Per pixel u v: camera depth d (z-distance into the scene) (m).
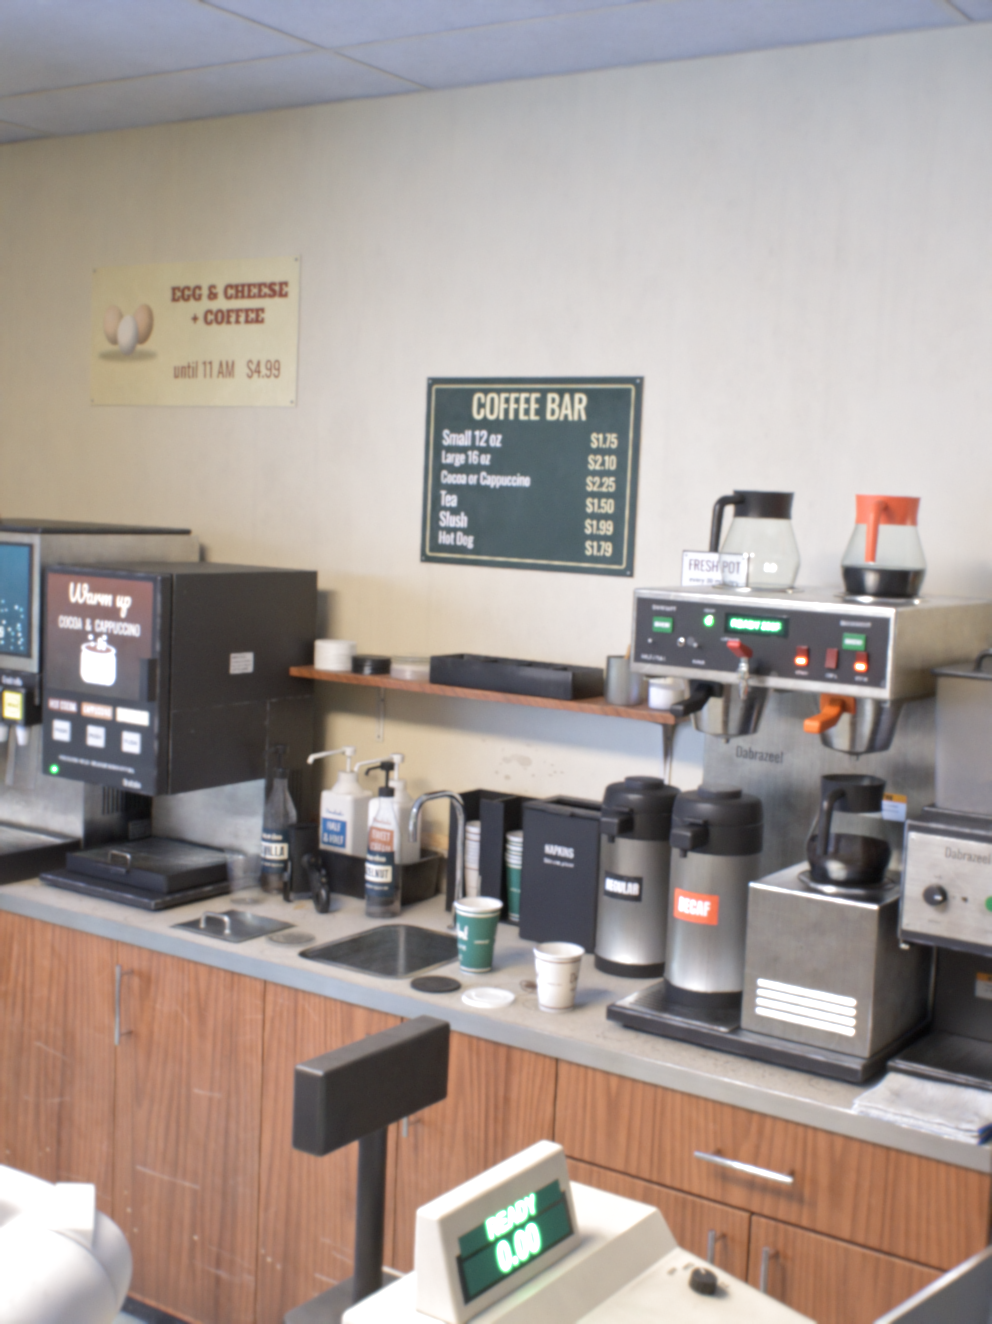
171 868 3.606
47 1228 0.811
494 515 3.655
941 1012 2.808
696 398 3.364
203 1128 3.316
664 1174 2.718
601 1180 2.788
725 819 2.821
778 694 2.697
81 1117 3.521
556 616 3.587
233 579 3.580
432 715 3.793
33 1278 0.771
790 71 3.207
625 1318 1.480
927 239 3.076
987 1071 2.616
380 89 3.696
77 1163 3.537
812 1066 2.649
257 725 3.688
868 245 3.140
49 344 4.439
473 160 3.634
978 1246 2.425
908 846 2.607
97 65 3.593
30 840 3.843
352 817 3.728
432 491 3.746
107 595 3.490
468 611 3.717
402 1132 2.971
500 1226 1.443
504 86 3.577
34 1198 0.826
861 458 3.174
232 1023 3.252
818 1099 2.562
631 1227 1.582
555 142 3.514
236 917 3.463
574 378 3.518
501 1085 2.893
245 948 3.257
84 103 3.962
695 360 3.360
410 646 3.816
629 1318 1.481
